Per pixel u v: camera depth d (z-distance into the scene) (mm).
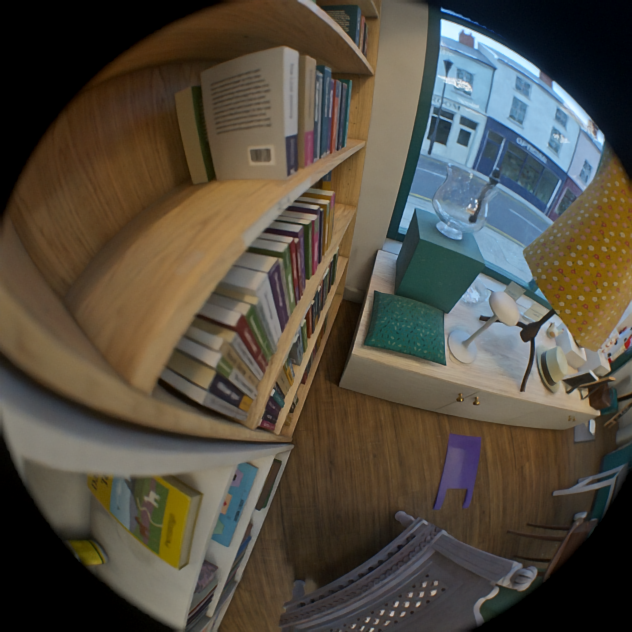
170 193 245
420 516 675
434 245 567
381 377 786
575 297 260
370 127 516
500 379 630
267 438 434
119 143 106
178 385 207
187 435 170
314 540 623
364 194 773
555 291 319
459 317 786
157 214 200
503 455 799
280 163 215
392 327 637
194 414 155
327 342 1207
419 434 928
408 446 896
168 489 162
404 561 332
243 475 438
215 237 158
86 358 58
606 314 171
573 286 260
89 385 53
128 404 80
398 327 635
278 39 84
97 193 122
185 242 156
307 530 655
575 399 522
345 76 321
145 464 73
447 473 790
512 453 792
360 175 650
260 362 353
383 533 638
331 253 588
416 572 262
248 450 267
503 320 454
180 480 197
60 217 76
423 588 174
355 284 1257
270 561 527
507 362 671
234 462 215
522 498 580
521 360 675
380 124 494
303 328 594
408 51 182
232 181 242
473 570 132
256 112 153
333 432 939
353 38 120
